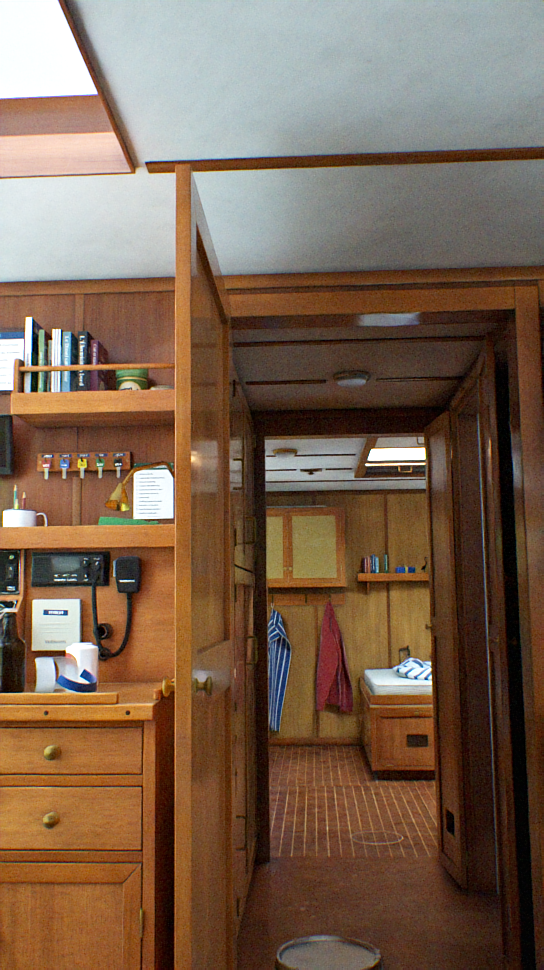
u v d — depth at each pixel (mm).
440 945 3023
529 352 2387
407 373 3571
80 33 1410
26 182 1909
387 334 3039
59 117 1869
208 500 1946
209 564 1943
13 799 1755
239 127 1696
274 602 7297
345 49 1459
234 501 3116
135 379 2343
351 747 7056
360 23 1393
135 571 2208
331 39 1432
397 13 1370
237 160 1814
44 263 2367
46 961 1717
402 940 3071
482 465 2947
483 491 2936
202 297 1904
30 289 2491
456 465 3780
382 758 5767
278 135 1727
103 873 1728
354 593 7287
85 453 2415
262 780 4043
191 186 1630
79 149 1857
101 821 1740
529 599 2308
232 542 2324
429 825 4615
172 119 1665
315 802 5165
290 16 1375
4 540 2220
